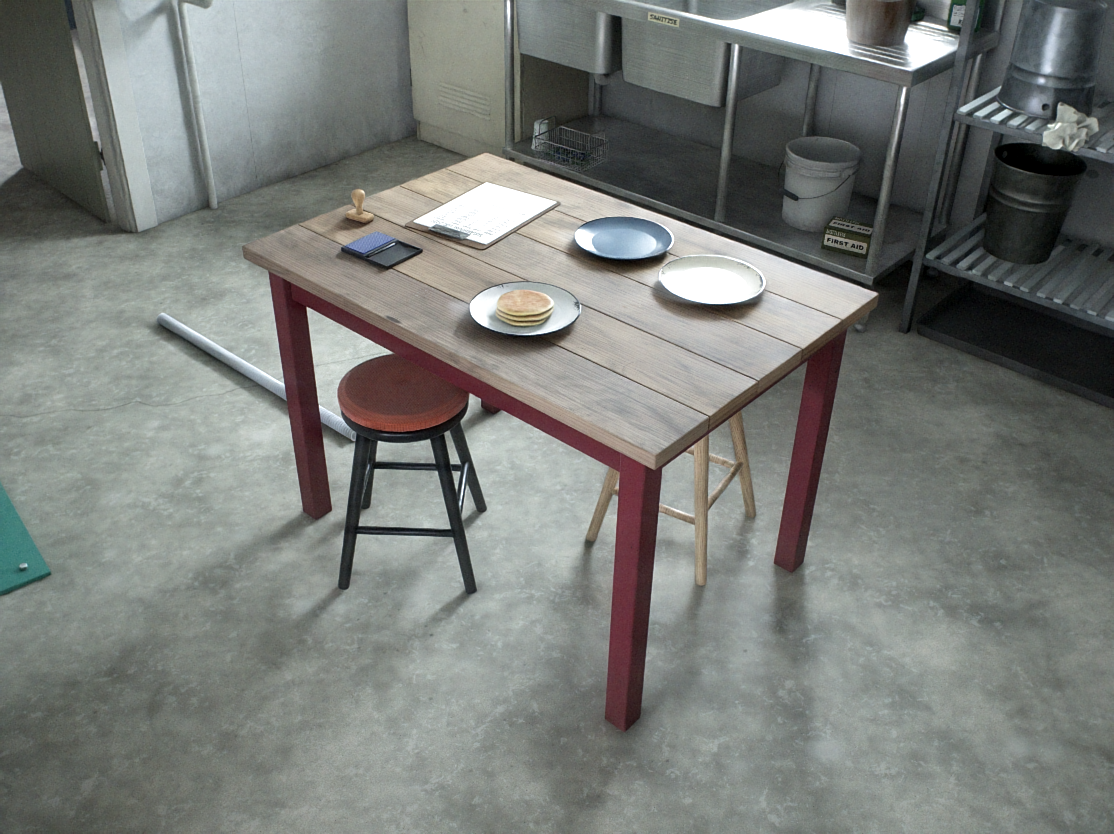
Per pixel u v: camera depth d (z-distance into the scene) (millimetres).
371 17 4716
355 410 2409
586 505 2914
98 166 4172
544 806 2140
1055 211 3358
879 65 3228
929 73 3262
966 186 3883
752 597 2636
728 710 2347
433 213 2591
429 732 2285
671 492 2966
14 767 2182
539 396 1964
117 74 3933
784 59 3922
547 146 4451
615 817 2122
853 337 3670
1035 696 2386
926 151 3929
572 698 2369
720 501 2937
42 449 3074
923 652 2493
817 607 2610
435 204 2647
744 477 2797
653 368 2047
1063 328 3742
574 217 2601
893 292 3942
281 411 3252
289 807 2125
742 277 2347
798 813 2134
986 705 2364
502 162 2877
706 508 2595
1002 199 3406
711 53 3647
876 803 2154
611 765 2224
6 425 3167
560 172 4317
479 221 2557
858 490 2986
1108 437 3213
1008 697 2383
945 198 3884
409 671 2424
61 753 2215
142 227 4257
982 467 3081
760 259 2432
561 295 2251
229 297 3826
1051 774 2213
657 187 4158
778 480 3017
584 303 2250
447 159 4918
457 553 2587
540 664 2448
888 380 3451
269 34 4365
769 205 4039
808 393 2438
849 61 3286
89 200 4335
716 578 2689
